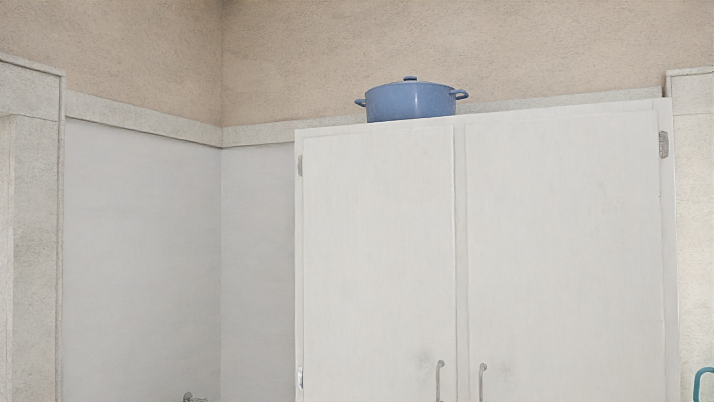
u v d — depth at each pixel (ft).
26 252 4.449
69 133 4.908
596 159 4.130
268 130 6.459
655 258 3.949
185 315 6.161
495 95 5.504
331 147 5.002
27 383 4.420
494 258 4.398
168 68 6.021
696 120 4.748
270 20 6.579
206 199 6.526
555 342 4.194
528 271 4.292
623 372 4.001
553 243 4.228
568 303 4.168
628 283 4.012
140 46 5.670
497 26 5.522
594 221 4.119
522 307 4.299
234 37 6.775
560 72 5.270
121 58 5.448
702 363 4.659
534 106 5.295
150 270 5.721
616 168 4.074
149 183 5.740
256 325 6.492
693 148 4.749
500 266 4.377
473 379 4.425
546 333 4.222
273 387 6.371
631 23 5.039
